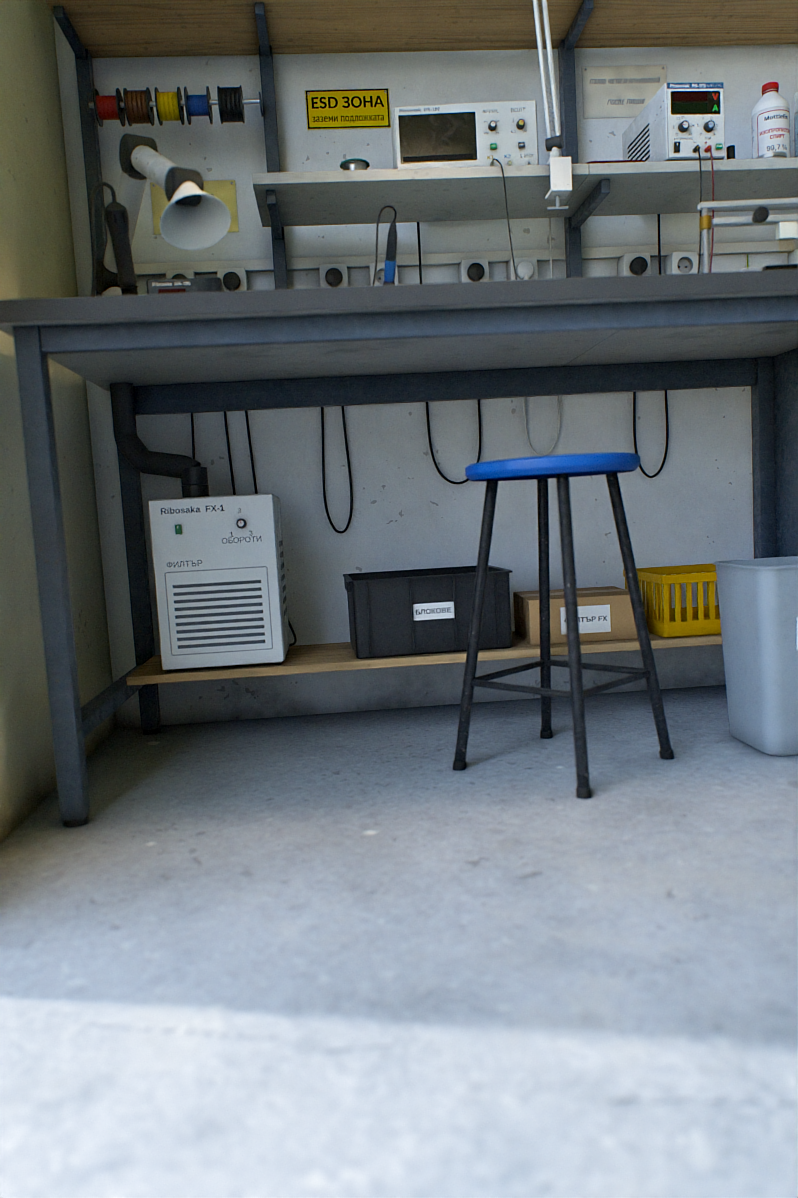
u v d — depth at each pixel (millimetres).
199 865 1280
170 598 1831
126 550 2067
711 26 2041
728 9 1974
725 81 2160
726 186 1952
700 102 1840
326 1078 776
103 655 2111
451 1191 639
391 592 1877
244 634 1850
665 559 2260
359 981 935
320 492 2178
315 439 2165
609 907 1073
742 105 2169
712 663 2296
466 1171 658
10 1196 659
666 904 1072
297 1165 674
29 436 1412
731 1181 634
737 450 2248
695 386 2144
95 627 2057
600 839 1291
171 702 2198
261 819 1462
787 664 1617
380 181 1807
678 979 904
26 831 1469
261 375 1999
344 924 1068
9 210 1651
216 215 1551
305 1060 804
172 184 1519
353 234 2126
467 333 1455
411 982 927
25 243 1731
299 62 2080
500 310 1455
